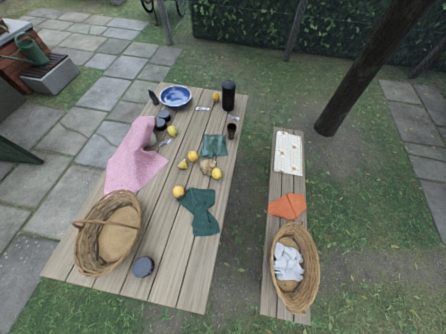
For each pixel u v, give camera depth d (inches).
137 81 104.74
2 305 51.16
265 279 41.88
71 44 122.63
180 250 33.66
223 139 46.96
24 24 88.18
